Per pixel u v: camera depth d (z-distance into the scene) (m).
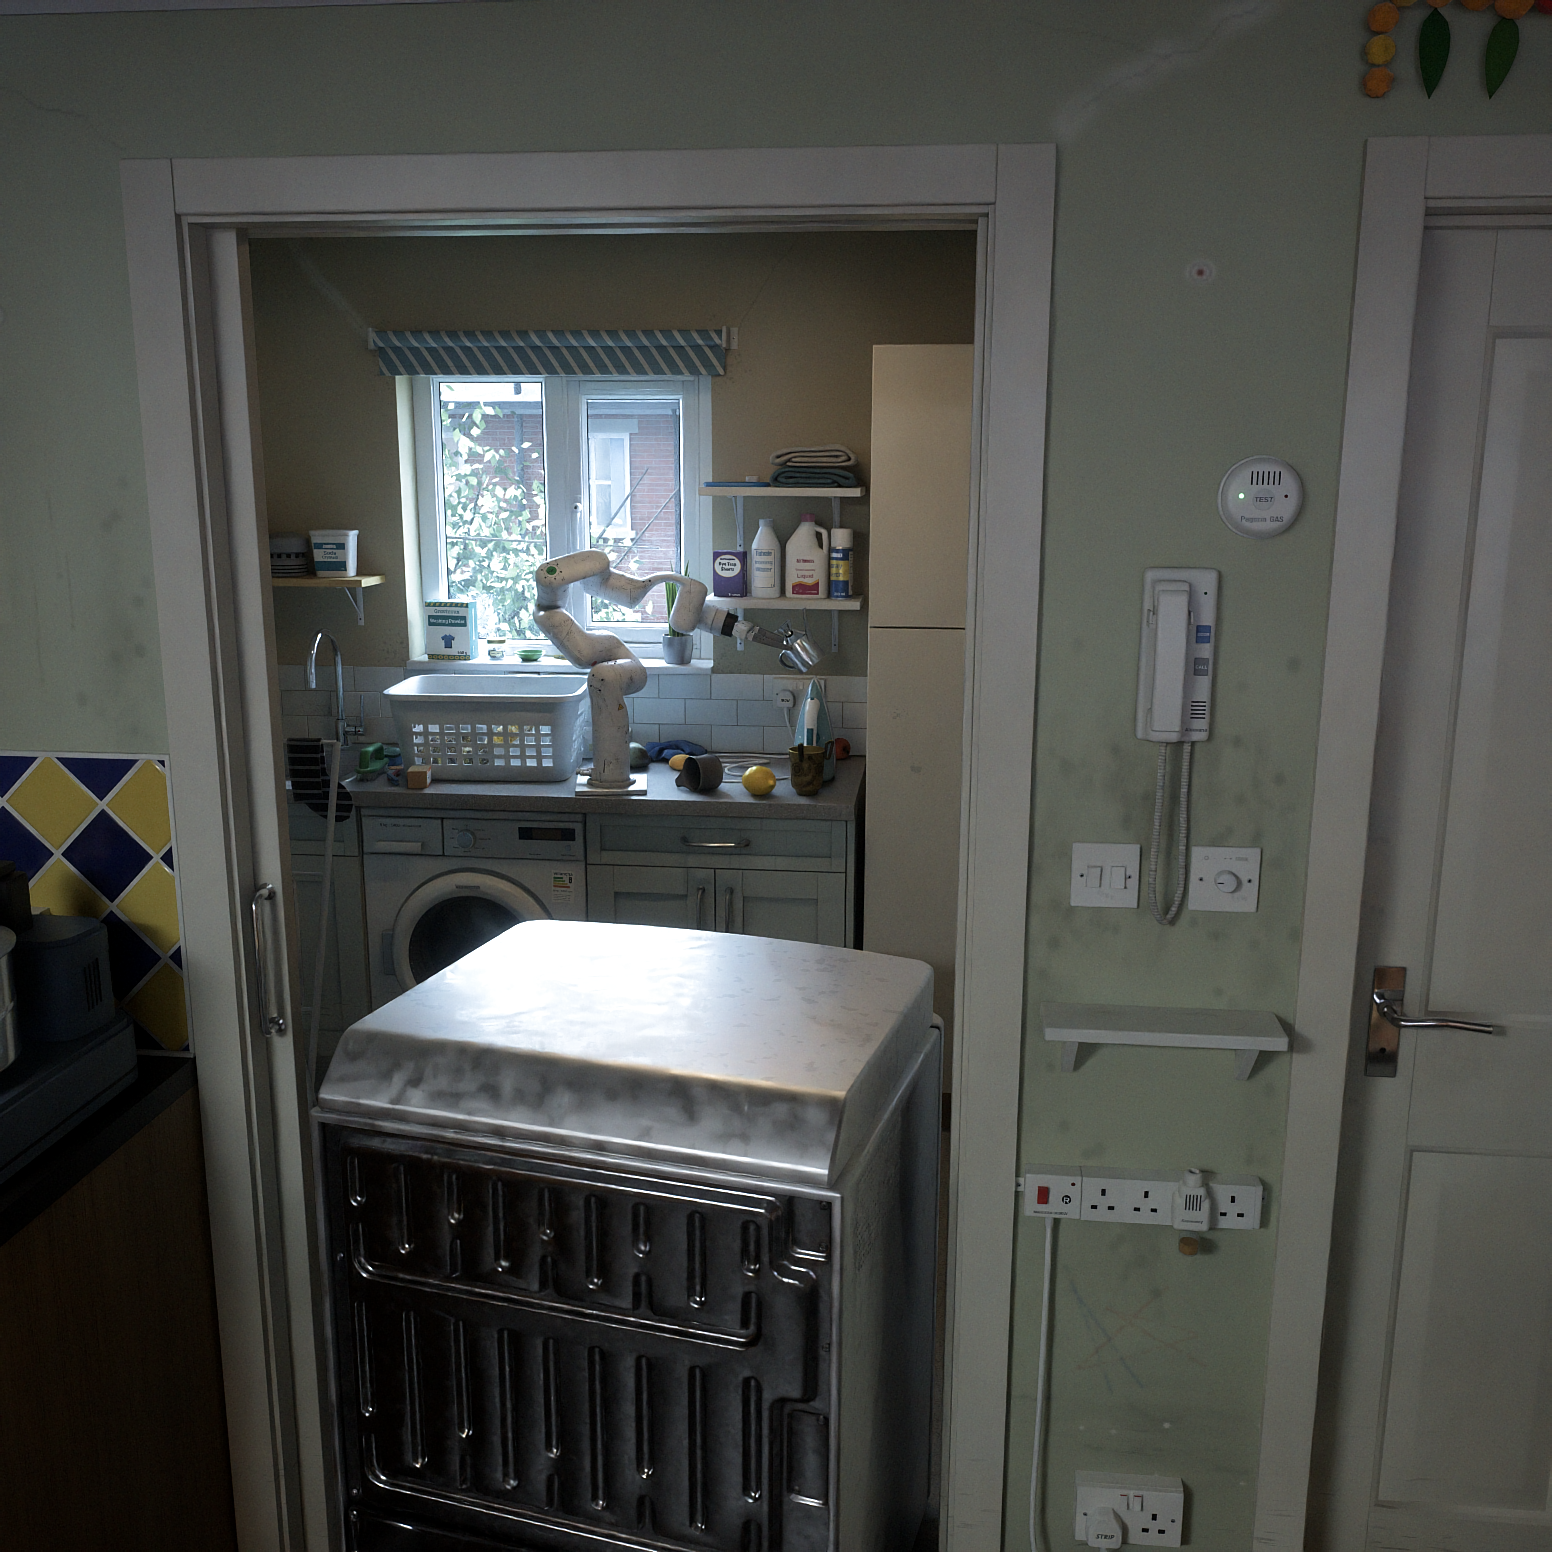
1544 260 1.808
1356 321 1.743
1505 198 1.713
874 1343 2.013
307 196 1.843
